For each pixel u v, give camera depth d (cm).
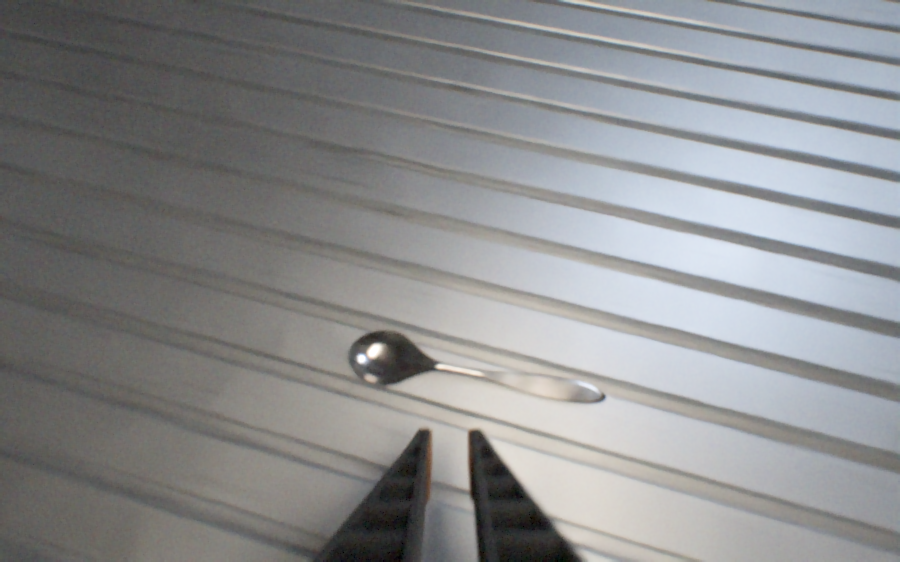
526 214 29.3
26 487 22.9
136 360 25.5
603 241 28.5
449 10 37.2
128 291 27.2
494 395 24.7
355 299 27.0
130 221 29.2
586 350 25.7
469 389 24.8
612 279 27.4
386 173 30.6
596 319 27.7
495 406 24.5
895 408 24.3
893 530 22.0
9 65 34.8
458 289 28.5
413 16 36.8
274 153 31.3
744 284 27.3
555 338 26.0
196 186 30.3
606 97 33.3
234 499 22.7
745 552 21.7
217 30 36.3
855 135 31.8
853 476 23.0
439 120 32.5
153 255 28.2
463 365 25.4
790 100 33.1
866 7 37.1
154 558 21.7
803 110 32.7
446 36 35.9
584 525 22.2
